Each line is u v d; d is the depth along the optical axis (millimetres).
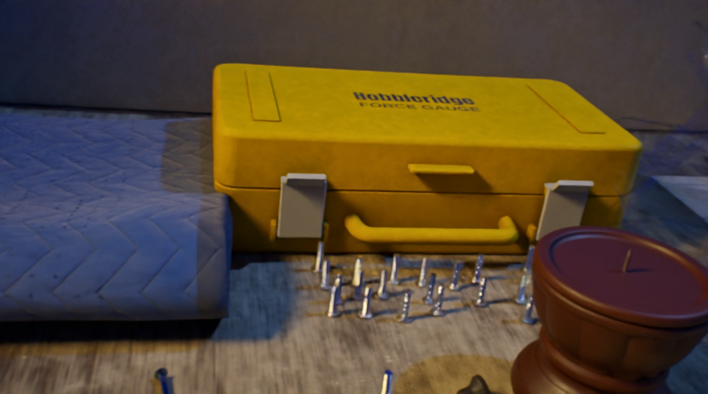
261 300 665
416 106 790
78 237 590
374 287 702
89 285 569
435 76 890
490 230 729
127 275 575
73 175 733
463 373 607
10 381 550
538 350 591
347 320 652
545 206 749
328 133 698
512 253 781
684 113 1163
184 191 700
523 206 758
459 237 719
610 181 762
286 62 1028
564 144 739
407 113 768
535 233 763
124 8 966
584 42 1088
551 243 566
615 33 1091
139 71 1001
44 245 581
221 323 631
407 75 883
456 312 681
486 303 695
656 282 539
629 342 506
